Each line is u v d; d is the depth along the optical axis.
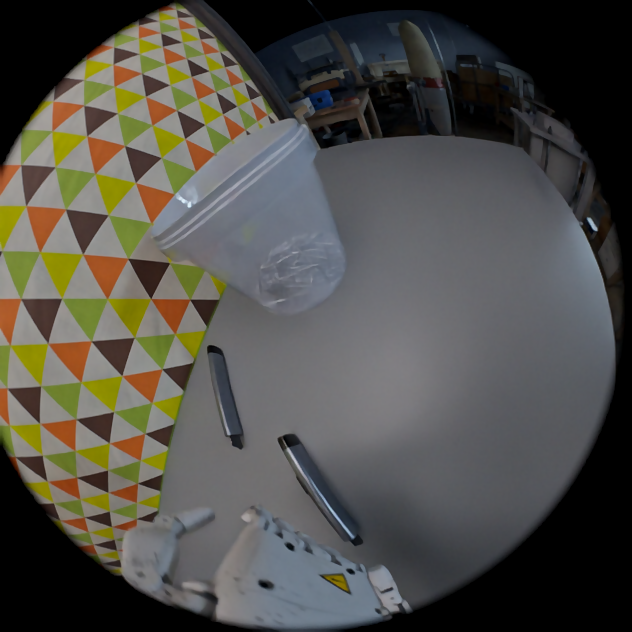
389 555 0.078
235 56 0.223
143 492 0.194
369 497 0.135
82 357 0.161
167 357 0.289
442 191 0.260
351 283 0.266
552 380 0.082
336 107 0.925
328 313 0.262
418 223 0.257
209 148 0.293
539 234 0.139
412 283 0.225
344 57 0.878
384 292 0.238
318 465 0.177
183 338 0.316
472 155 0.258
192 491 0.211
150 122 0.175
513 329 0.137
